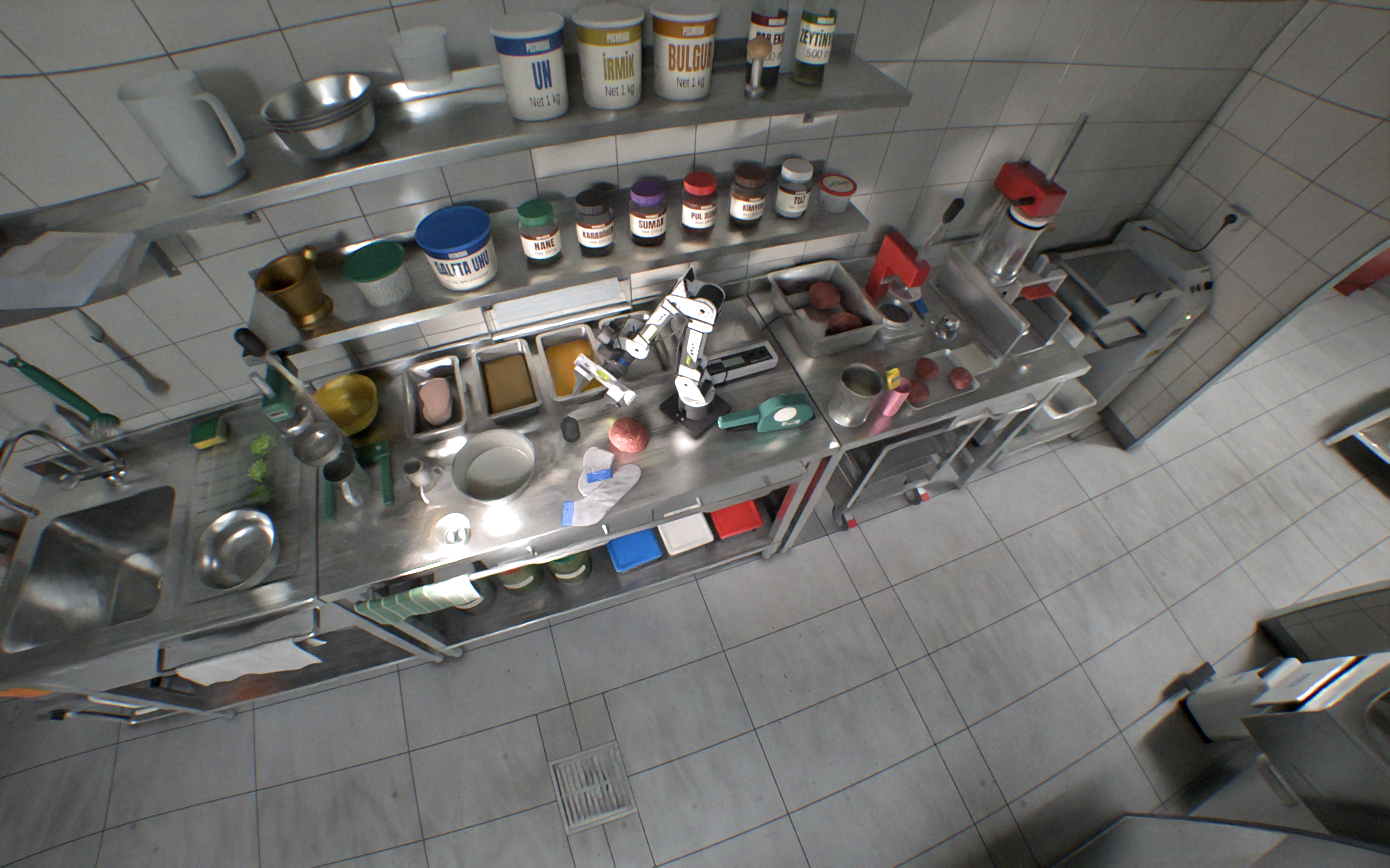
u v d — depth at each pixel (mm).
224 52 754
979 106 1388
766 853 1574
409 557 1185
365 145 839
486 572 1188
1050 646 1959
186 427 1330
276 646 1136
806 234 1264
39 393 1084
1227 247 1802
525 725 1776
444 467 1321
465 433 1380
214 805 1537
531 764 1706
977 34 1193
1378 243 1384
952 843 1581
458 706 1799
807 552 2174
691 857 1565
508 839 1571
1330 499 2367
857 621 2017
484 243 1047
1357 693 1056
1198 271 1854
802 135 1311
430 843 1546
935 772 1712
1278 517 2299
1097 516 2292
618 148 1186
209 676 1143
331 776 1634
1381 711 1138
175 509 1220
